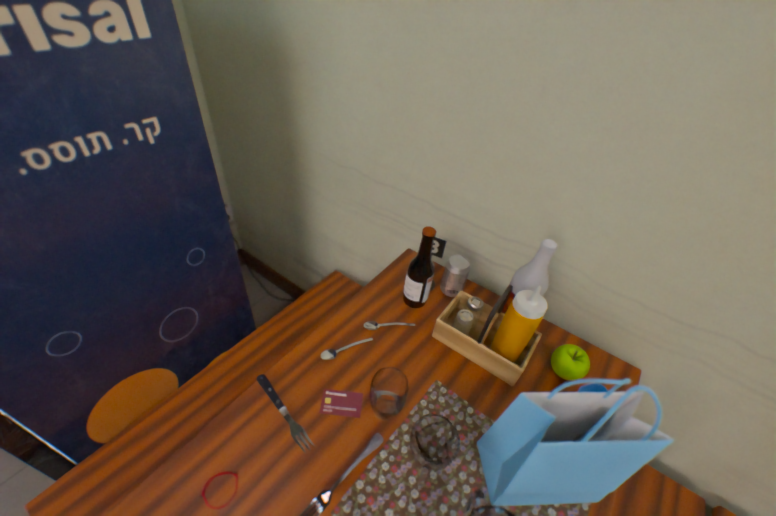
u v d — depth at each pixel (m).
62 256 0.721
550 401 0.580
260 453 0.688
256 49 1.173
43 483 1.245
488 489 0.668
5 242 0.638
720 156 0.629
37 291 0.713
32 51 0.557
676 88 0.618
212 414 1.021
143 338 0.968
